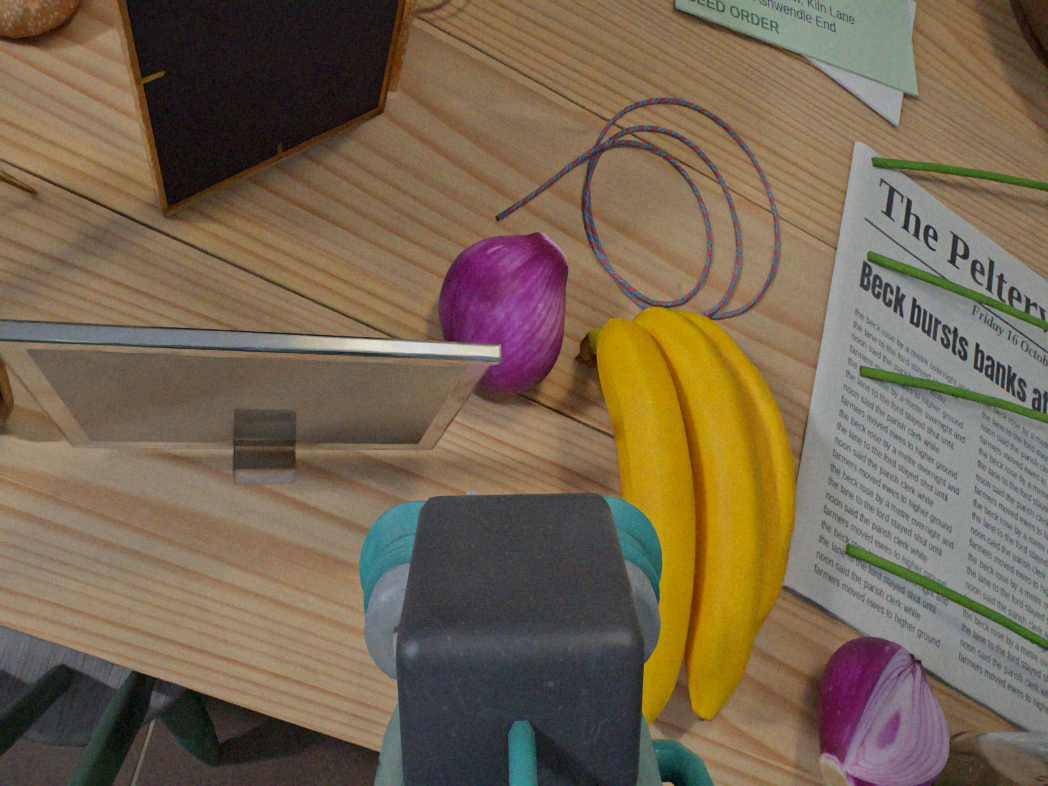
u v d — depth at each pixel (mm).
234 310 392
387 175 436
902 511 495
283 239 408
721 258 500
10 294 359
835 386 499
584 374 448
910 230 556
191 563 359
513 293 377
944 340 542
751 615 361
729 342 409
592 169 475
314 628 370
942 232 566
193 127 349
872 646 411
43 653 586
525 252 393
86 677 592
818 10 574
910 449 509
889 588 478
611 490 437
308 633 369
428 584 101
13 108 379
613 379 368
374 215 428
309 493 383
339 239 418
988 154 612
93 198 382
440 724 94
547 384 439
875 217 546
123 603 346
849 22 582
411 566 107
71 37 396
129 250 381
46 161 378
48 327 238
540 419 433
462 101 463
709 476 365
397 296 422
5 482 342
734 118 531
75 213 377
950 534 504
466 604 97
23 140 377
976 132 613
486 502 120
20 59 385
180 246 390
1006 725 490
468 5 480
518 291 378
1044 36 601
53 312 364
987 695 485
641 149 499
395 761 118
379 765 127
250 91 354
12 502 341
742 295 499
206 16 300
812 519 470
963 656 485
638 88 509
